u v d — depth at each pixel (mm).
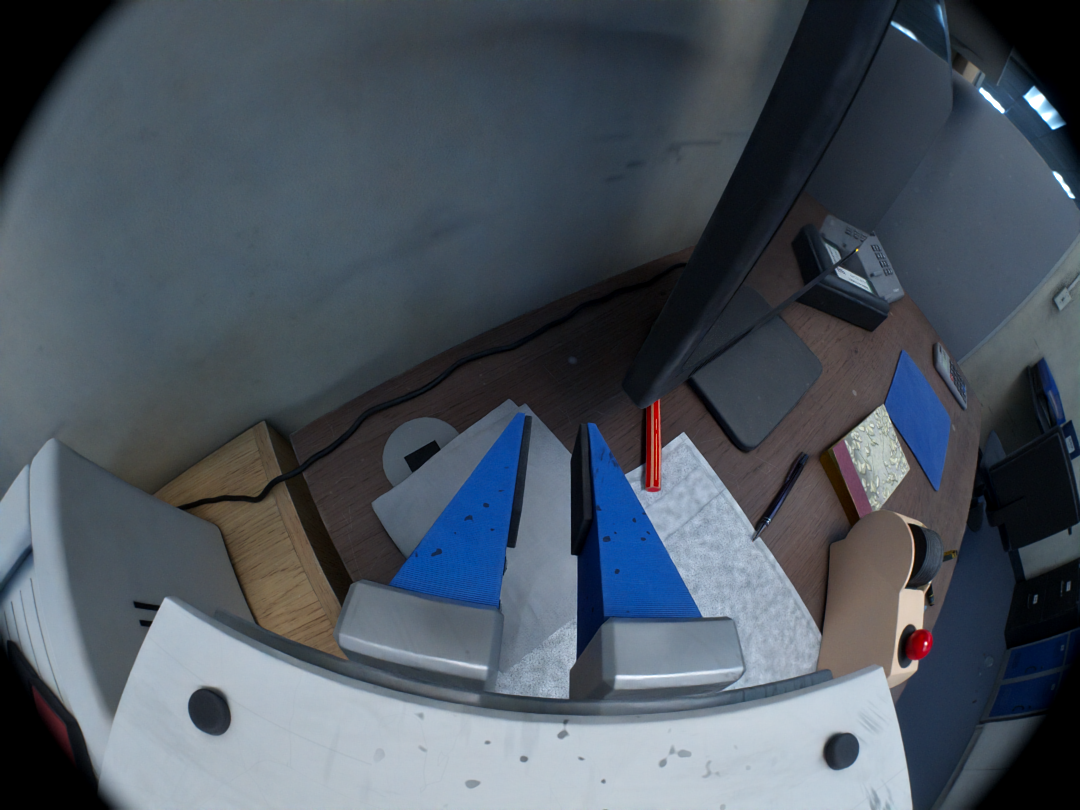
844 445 371
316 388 383
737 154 483
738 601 301
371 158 226
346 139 201
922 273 609
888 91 70
